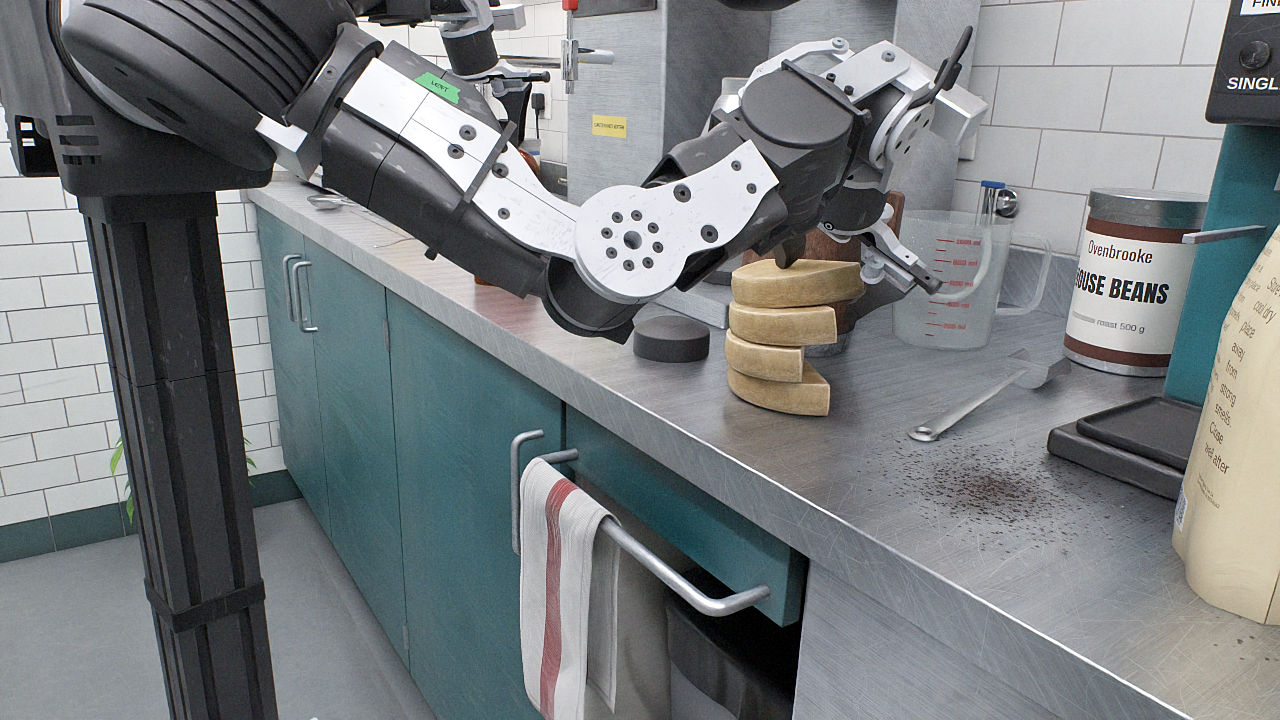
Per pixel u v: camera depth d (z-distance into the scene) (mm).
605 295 414
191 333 551
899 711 535
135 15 357
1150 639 424
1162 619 441
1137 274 809
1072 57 1028
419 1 862
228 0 369
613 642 774
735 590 663
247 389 2274
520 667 1077
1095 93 1011
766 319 690
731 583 666
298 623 1877
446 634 1323
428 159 400
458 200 402
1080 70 1022
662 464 725
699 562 700
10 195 1877
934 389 780
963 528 528
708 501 676
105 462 2131
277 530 2260
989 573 478
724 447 636
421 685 1493
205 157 489
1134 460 589
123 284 516
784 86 483
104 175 458
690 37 1181
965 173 1173
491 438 1044
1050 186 1074
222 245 2143
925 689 514
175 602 586
